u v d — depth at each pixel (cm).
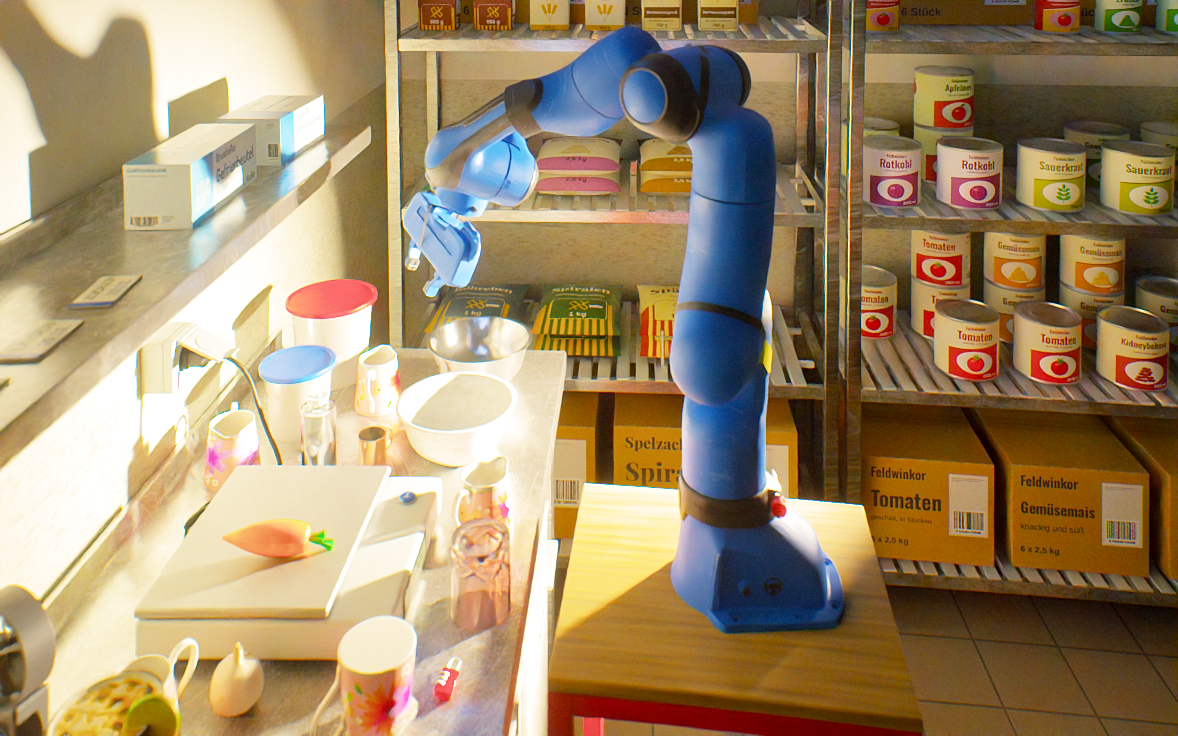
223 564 134.4
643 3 259.6
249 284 198.3
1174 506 256.2
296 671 126.6
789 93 297.1
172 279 118.3
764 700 117.3
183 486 164.8
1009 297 278.0
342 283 205.3
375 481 151.5
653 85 124.9
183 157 138.3
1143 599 253.9
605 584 135.2
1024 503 258.2
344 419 183.6
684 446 133.3
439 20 262.4
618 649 124.3
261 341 205.1
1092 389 254.9
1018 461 258.8
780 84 297.0
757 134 125.6
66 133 136.3
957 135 273.2
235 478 153.2
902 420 276.7
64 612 137.0
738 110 128.2
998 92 293.8
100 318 108.0
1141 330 254.5
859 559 140.7
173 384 157.2
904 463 258.7
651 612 130.3
